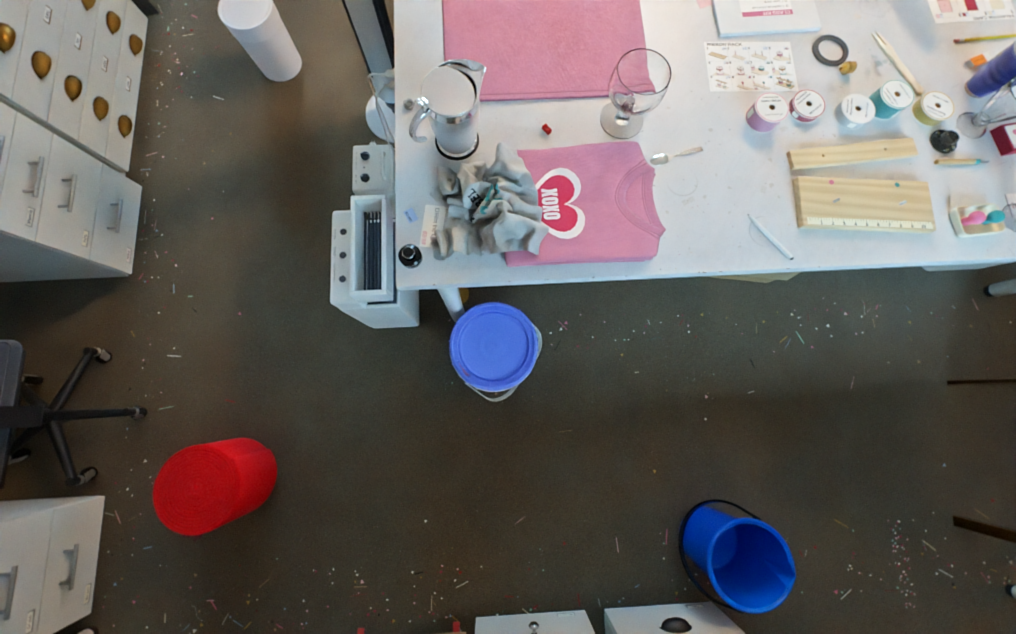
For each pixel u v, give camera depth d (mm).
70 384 1513
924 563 1548
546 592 1511
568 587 1515
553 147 969
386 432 1610
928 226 925
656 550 1543
